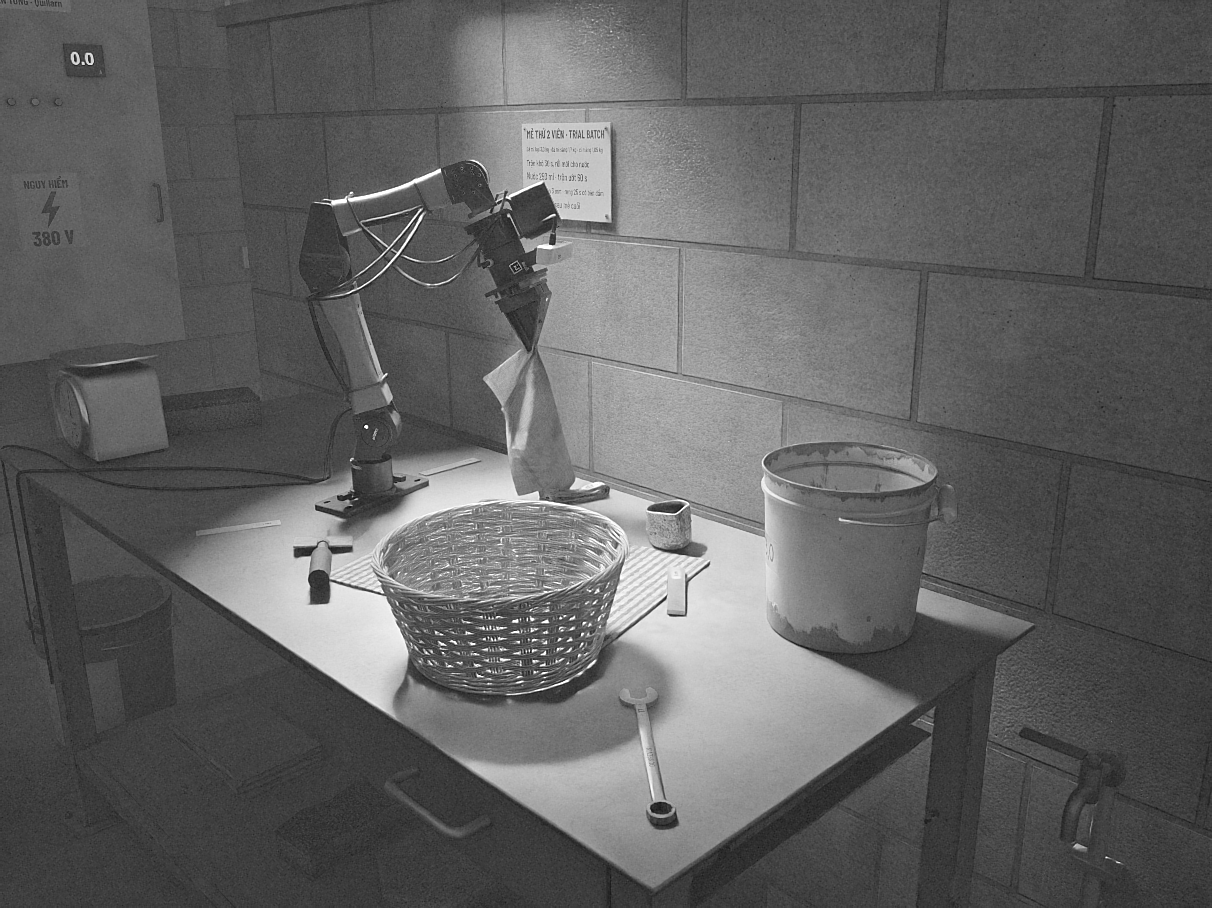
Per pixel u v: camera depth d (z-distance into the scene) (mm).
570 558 1286
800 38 1366
